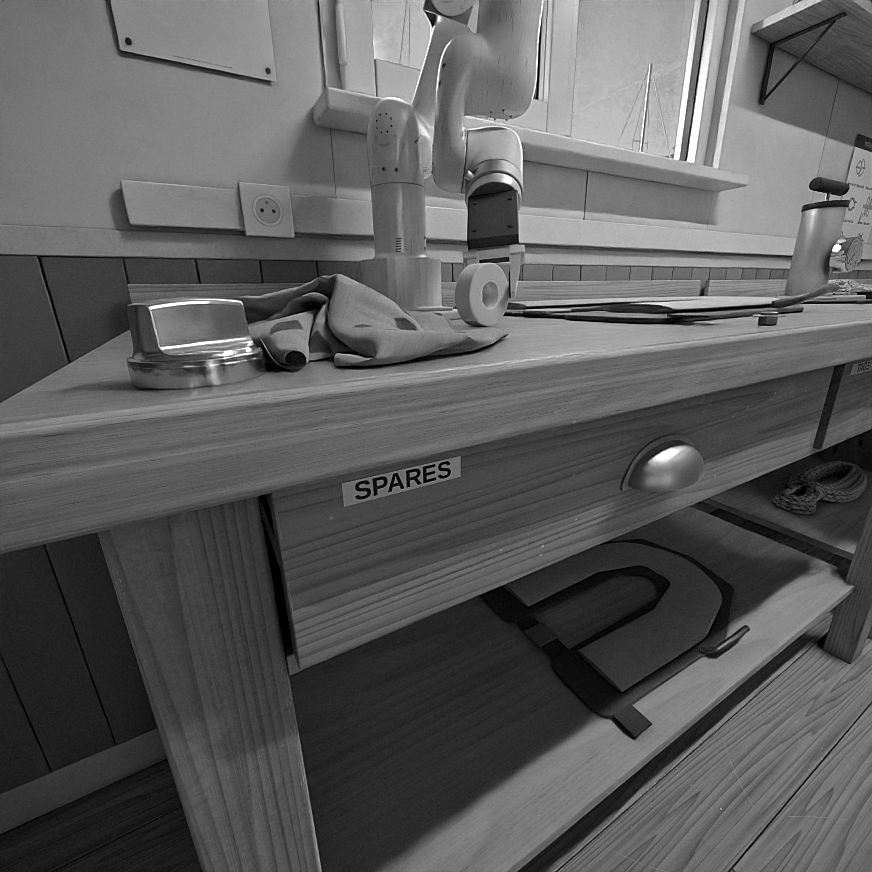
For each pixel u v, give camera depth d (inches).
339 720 29.72
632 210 45.97
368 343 9.30
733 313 21.46
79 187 24.31
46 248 24.15
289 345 9.00
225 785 10.30
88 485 5.97
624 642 34.80
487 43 20.13
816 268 37.94
